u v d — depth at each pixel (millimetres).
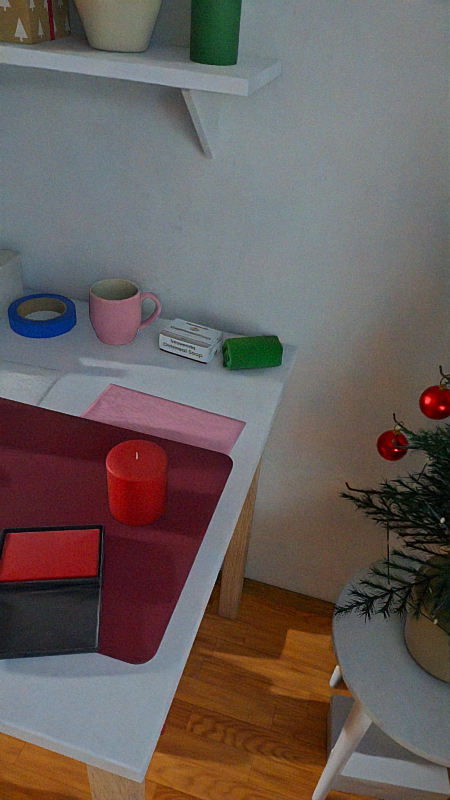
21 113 946
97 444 785
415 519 876
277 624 1427
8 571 603
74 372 917
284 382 939
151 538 668
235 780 1152
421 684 898
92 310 949
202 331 978
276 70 781
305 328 1025
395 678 902
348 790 1142
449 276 904
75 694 529
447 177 826
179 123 886
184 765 1167
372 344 1006
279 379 943
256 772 1166
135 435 805
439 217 860
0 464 742
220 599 1390
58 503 699
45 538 640
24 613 580
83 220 1025
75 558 622
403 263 913
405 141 815
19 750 1166
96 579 603
